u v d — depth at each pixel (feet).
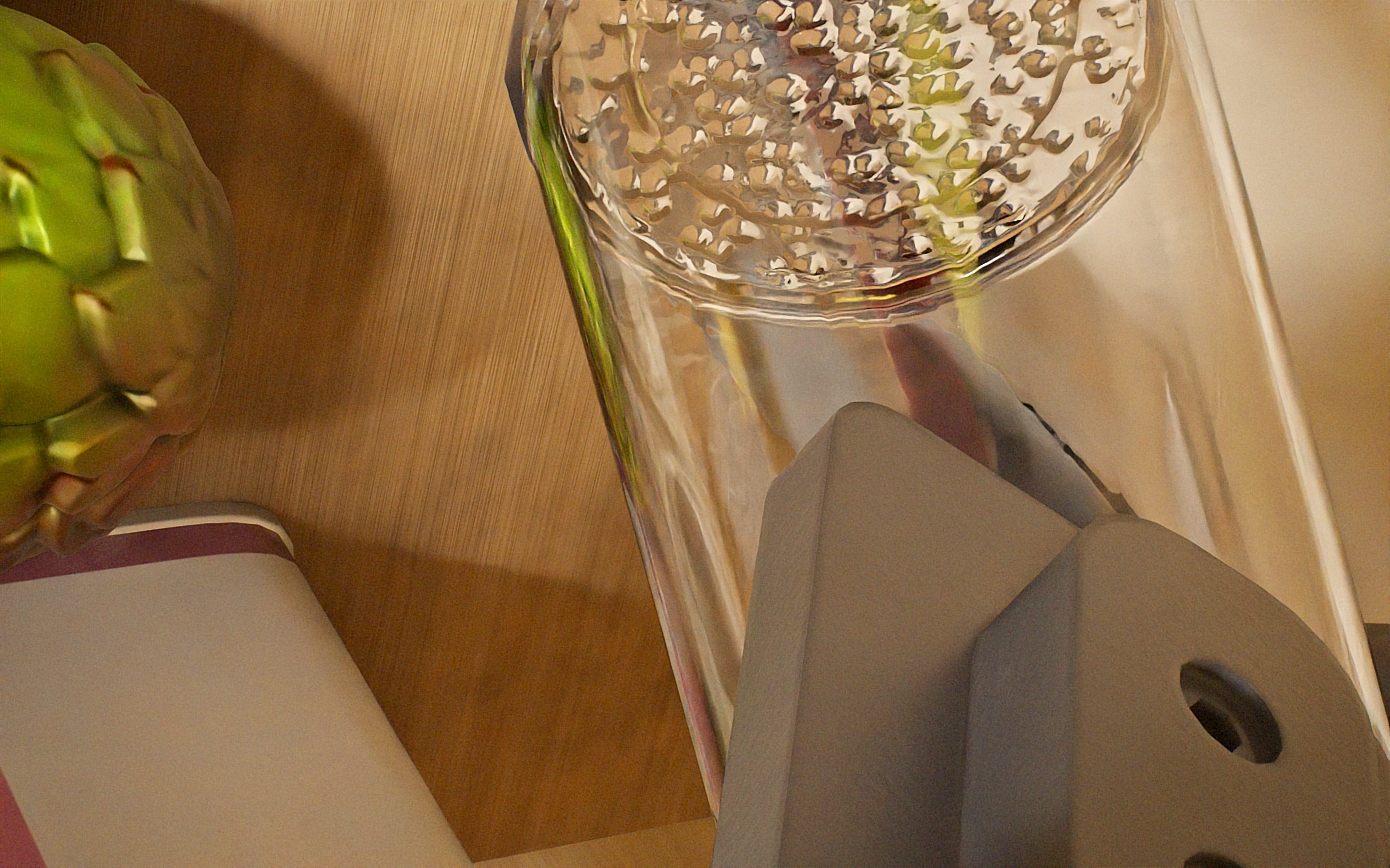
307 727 1.567
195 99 1.534
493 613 1.817
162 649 1.587
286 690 1.584
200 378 1.346
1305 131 1.245
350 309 1.649
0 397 1.281
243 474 1.679
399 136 1.601
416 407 1.706
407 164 1.613
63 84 1.323
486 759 1.883
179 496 1.668
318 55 1.552
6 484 1.300
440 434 1.724
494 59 1.600
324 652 1.617
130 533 1.647
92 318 1.295
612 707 1.905
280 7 1.527
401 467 1.725
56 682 1.553
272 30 1.532
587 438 1.773
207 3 1.507
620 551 1.834
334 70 1.561
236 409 1.652
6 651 1.562
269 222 1.595
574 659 1.868
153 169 1.325
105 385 1.315
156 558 1.637
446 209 1.640
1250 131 1.264
